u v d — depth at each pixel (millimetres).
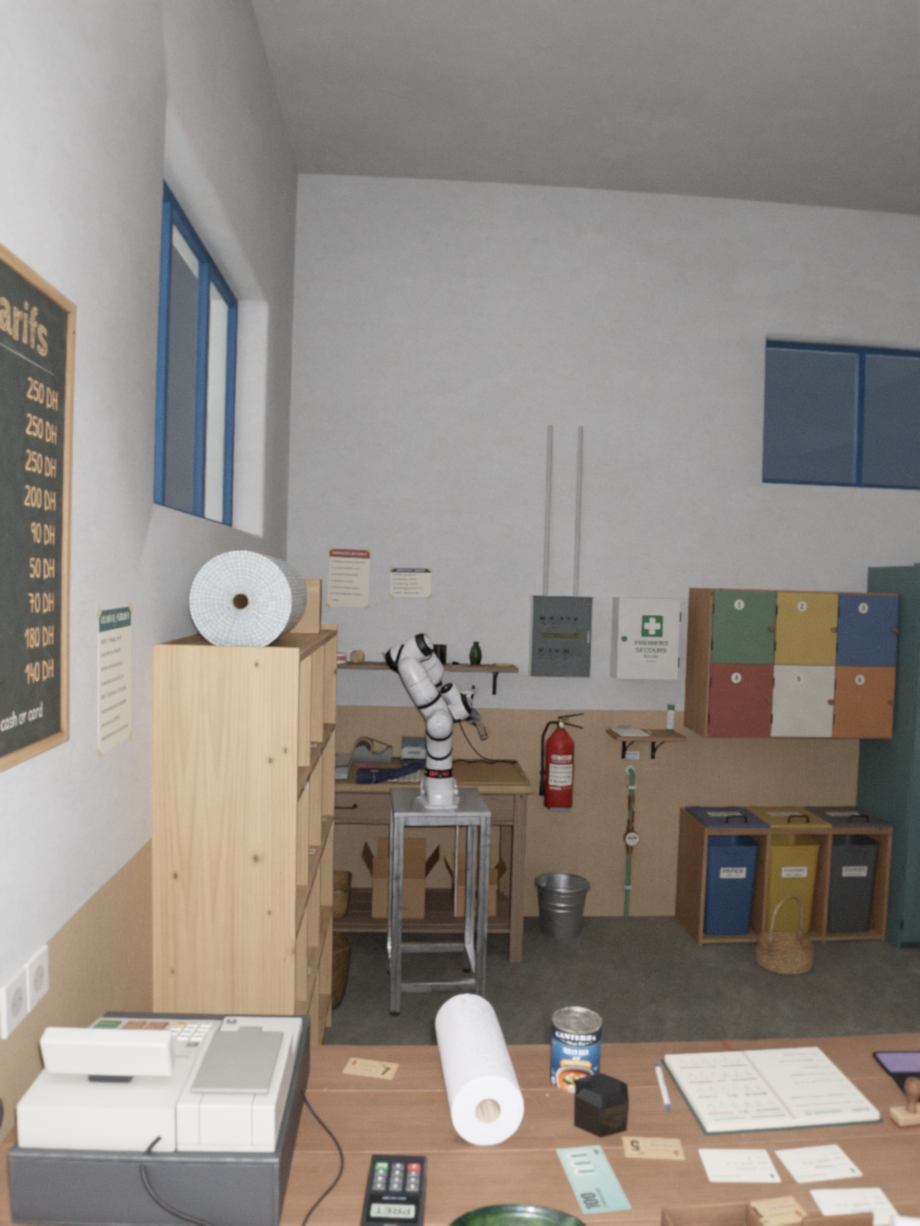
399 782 3970
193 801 2141
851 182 4247
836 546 4623
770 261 4539
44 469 1426
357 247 4409
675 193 4480
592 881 4618
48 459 1440
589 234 4477
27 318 1335
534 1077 1507
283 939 2168
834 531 4619
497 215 4445
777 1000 3675
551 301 4480
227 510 3649
